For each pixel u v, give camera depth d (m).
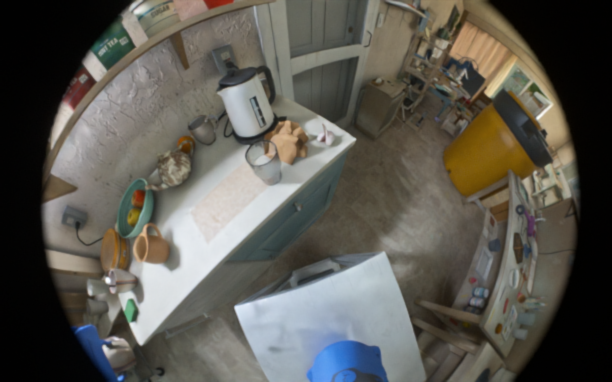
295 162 0.451
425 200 1.368
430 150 1.619
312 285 0.304
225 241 0.369
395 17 0.617
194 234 0.373
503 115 0.570
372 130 1.526
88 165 0.180
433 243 1.209
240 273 0.632
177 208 0.402
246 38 0.369
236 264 0.514
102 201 0.286
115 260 0.259
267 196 0.413
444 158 1.546
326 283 0.305
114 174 0.302
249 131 0.434
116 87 0.152
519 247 0.425
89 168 0.188
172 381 0.591
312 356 0.242
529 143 0.406
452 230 1.245
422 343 0.681
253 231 0.390
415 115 1.866
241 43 0.376
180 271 0.333
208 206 0.404
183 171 0.389
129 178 0.376
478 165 1.024
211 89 0.455
